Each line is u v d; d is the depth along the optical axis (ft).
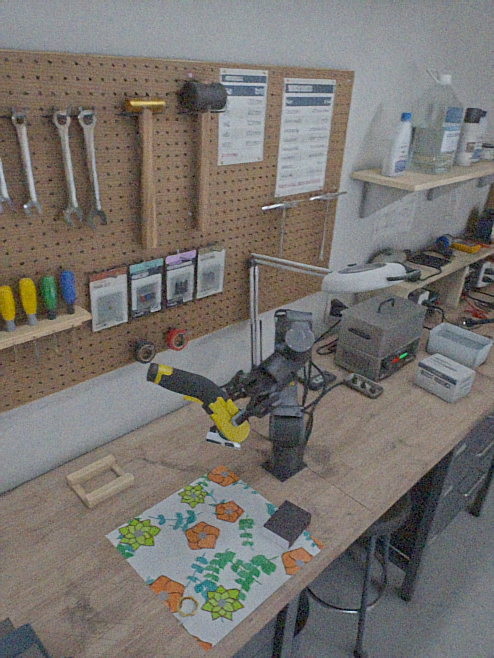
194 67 3.688
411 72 5.714
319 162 5.035
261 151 4.435
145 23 3.393
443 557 7.183
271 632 3.853
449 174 5.773
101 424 4.402
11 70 2.873
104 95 3.295
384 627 6.232
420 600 6.578
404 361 5.909
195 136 3.903
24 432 3.890
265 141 4.432
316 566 3.532
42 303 3.521
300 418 4.145
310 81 4.544
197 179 4.066
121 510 3.850
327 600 6.507
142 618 3.119
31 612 3.115
